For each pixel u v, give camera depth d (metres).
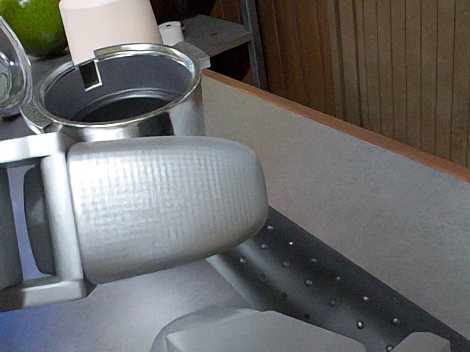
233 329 0.066
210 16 2.252
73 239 0.090
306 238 0.172
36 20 0.465
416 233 0.229
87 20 0.288
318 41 1.796
